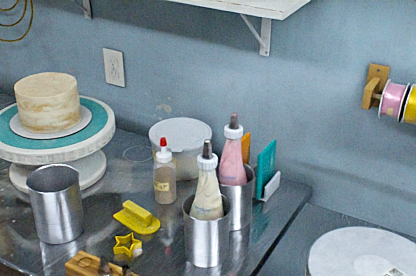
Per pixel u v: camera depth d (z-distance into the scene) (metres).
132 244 1.234
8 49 1.861
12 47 1.847
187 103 1.578
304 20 1.288
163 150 1.329
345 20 1.240
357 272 1.085
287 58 1.355
